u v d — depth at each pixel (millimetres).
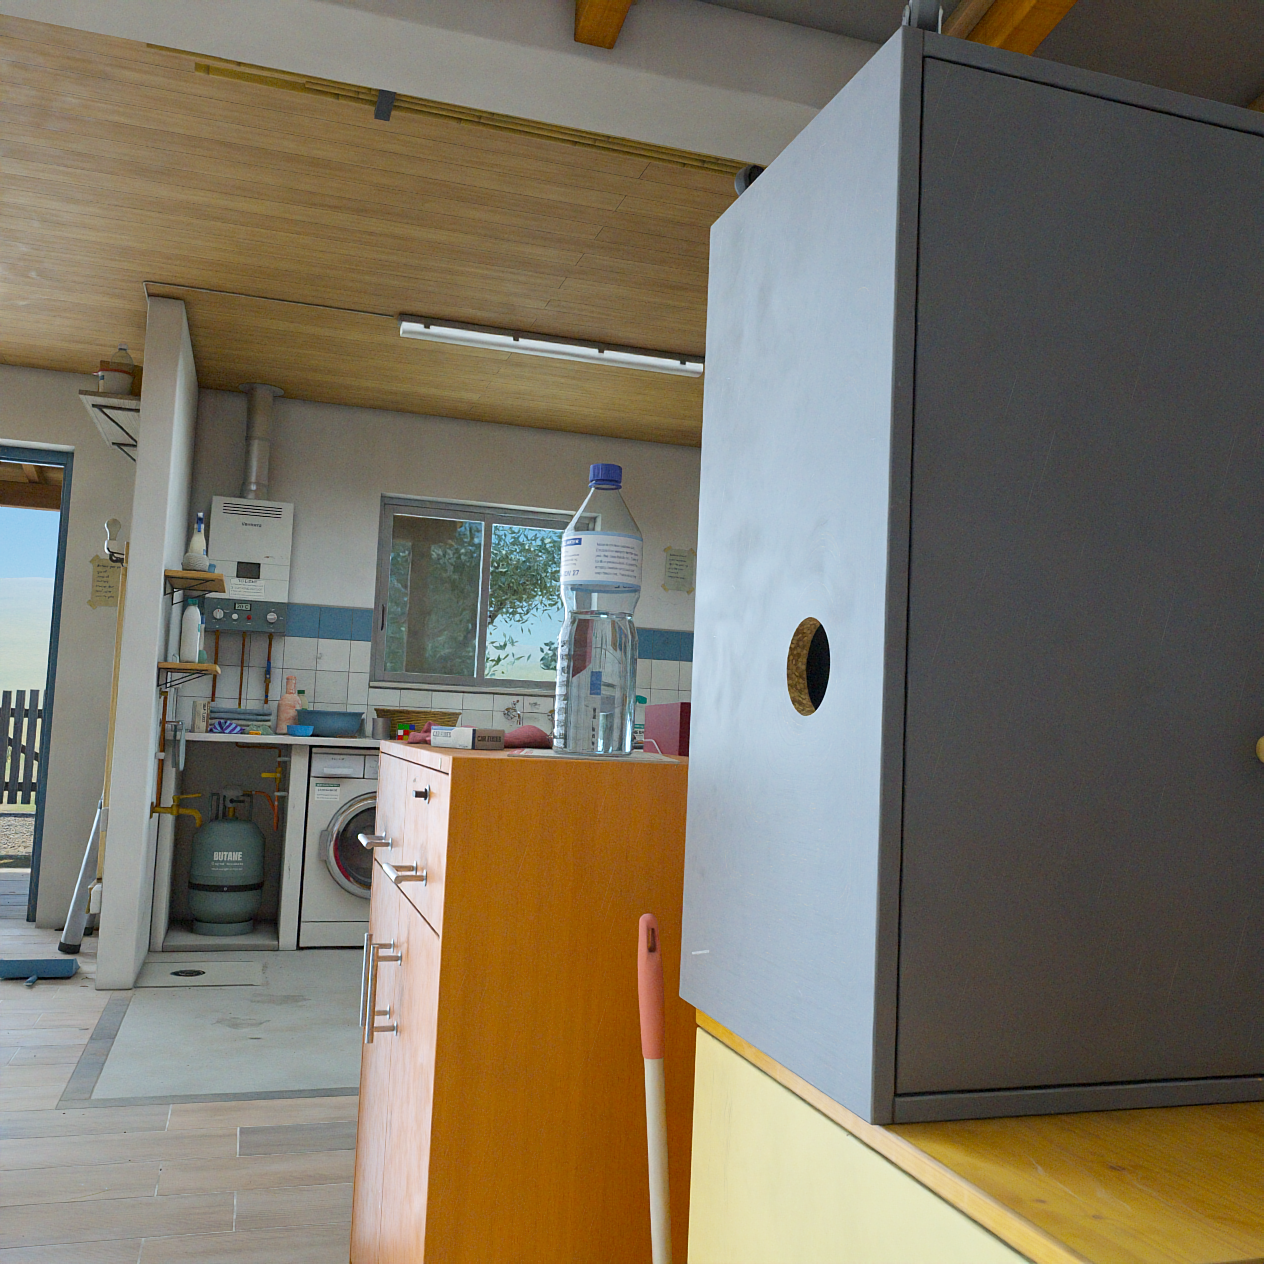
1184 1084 901
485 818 1371
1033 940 870
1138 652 913
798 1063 932
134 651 4212
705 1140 1127
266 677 5478
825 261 981
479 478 5893
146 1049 3440
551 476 6004
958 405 878
